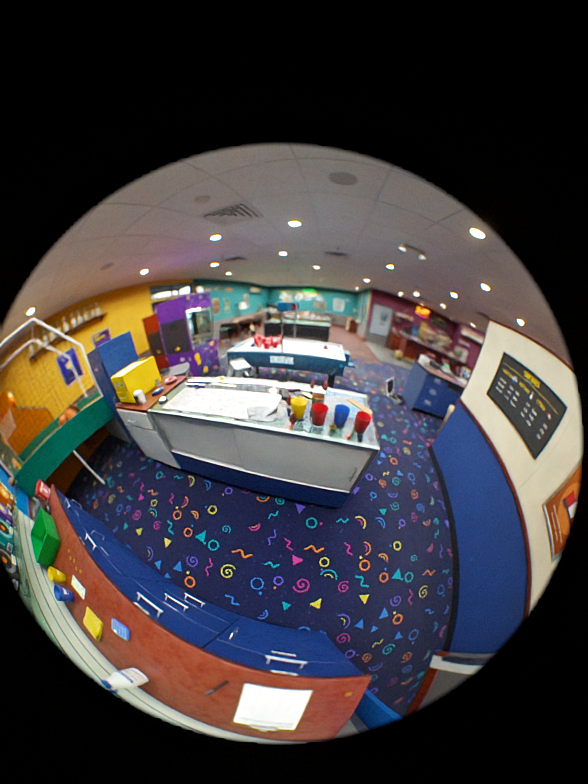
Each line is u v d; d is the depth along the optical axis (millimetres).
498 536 467
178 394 1270
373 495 1608
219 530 1383
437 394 2268
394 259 1427
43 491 401
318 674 200
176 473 1802
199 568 1115
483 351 792
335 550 1254
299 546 1298
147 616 283
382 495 1599
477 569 532
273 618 856
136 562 839
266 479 1370
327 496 1334
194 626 408
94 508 1299
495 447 756
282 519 1477
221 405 1117
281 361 2409
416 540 1196
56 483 1093
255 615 870
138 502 1487
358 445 876
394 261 1515
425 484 1636
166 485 1679
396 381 3691
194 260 1962
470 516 925
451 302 2107
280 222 944
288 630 689
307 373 3638
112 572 426
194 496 1612
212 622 531
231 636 421
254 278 5537
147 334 2793
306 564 1184
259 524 1441
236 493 1659
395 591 896
